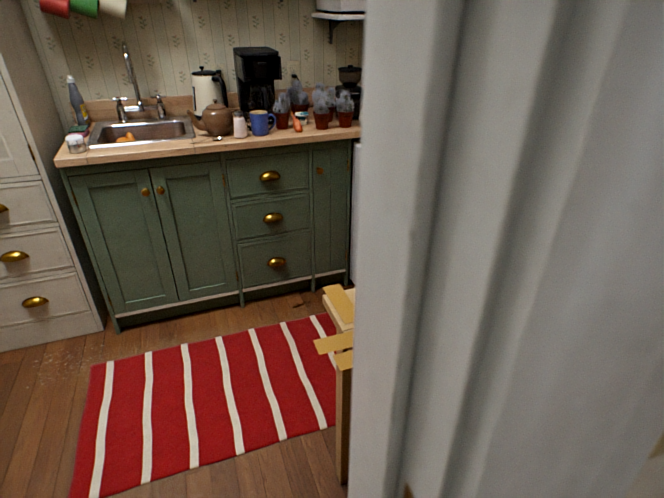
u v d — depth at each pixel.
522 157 0.134
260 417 1.671
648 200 0.139
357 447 0.369
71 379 1.848
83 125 1.906
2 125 1.570
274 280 2.251
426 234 0.186
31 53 1.806
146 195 1.780
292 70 2.309
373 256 0.259
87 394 1.772
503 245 0.151
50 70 1.959
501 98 0.135
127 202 1.806
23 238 1.781
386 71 0.203
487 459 0.192
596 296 0.157
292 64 2.296
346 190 2.135
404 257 0.195
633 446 0.234
